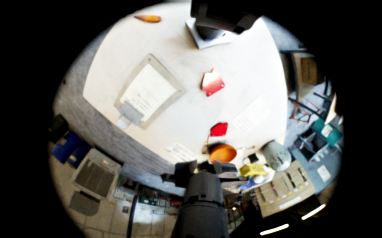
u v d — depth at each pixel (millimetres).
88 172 1158
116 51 98
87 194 880
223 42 110
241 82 193
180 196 4894
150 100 211
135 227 2165
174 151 389
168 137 330
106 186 1421
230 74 179
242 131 318
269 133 329
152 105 222
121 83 170
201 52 141
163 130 306
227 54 141
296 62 362
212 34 83
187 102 238
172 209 4269
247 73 172
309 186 938
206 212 65
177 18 68
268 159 334
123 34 68
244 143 370
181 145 363
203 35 94
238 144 372
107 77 143
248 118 276
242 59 145
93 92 158
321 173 805
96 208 957
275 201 1400
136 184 3116
